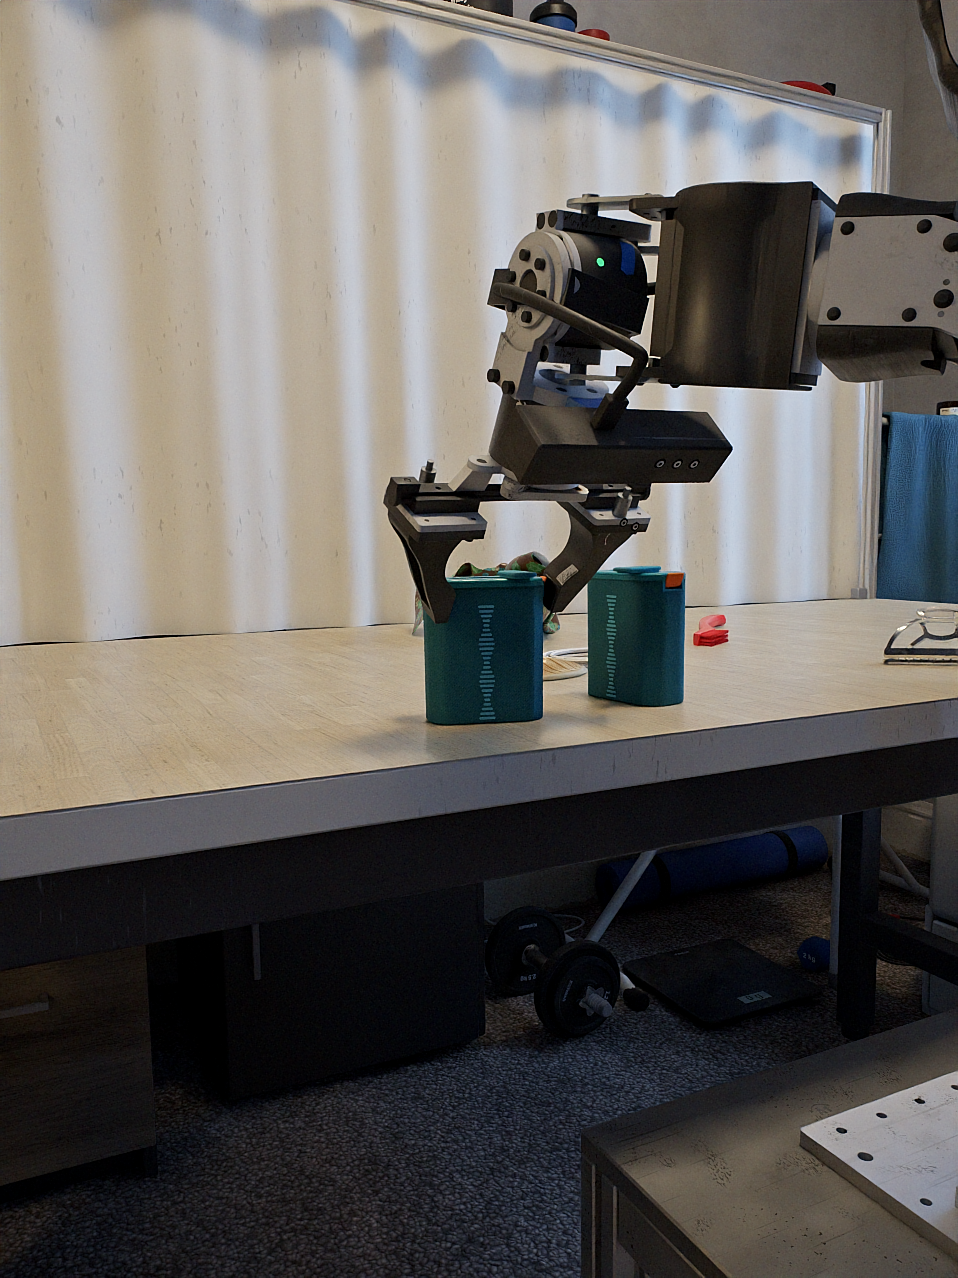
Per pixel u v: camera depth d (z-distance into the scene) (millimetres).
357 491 1260
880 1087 694
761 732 619
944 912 1692
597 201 496
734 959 1950
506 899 2212
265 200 1189
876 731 664
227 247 1165
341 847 512
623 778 575
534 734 588
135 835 456
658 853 2383
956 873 1666
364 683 794
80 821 445
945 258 405
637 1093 1534
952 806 1664
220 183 1155
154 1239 1230
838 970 1699
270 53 1176
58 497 1109
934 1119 639
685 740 593
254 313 1190
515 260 510
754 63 2309
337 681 807
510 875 560
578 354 518
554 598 633
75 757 542
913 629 1153
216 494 1181
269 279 1200
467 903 1617
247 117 1168
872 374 467
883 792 687
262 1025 1486
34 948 451
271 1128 1456
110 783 485
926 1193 568
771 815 642
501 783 539
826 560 1643
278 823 486
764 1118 660
